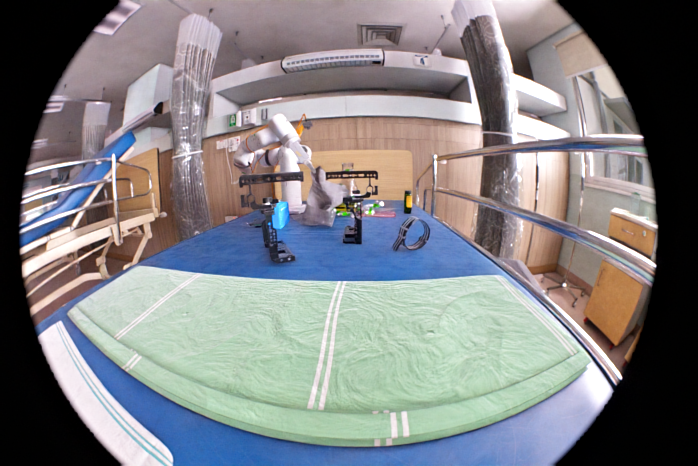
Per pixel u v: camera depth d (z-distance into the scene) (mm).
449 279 309
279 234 636
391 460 85
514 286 282
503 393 107
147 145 1666
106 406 61
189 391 121
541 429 60
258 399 128
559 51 751
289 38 1890
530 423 72
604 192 822
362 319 236
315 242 555
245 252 496
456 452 78
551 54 912
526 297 234
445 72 1258
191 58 1002
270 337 205
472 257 422
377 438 99
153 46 1144
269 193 1704
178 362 148
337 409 124
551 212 1431
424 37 1780
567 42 558
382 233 634
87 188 689
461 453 76
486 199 505
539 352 129
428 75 1370
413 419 110
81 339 119
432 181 994
